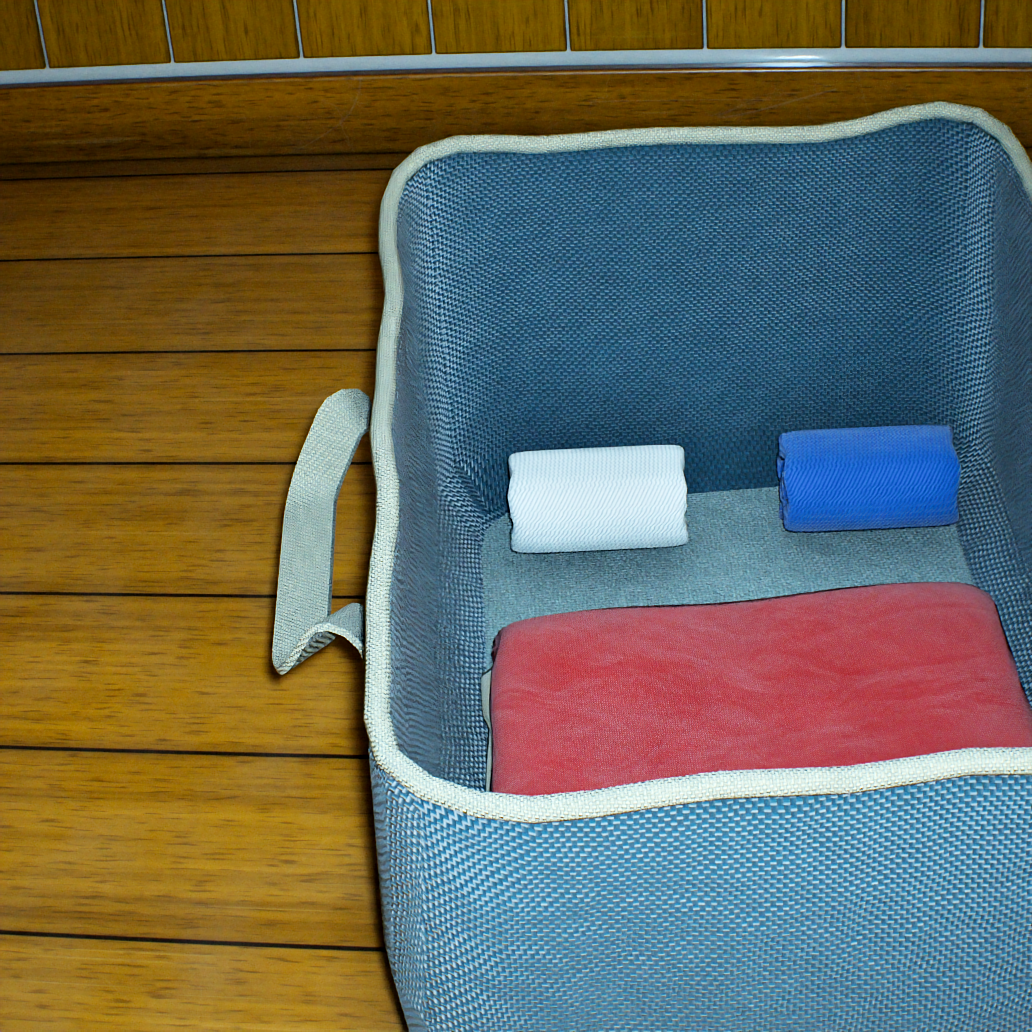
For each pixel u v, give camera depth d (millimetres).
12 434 1221
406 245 1005
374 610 735
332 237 1382
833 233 1054
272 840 939
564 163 1025
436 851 681
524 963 690
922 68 1393
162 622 1070
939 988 698
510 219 1042
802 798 654
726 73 1410
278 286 1336
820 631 962
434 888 689
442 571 1043
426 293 1041
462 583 1049
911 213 1050
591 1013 704
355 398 926
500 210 1038
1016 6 1366
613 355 1091
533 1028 707
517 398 1105
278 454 1184
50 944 897
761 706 930
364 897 908
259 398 1232
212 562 1108
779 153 1024
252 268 1357
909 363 1095
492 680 947
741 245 1055
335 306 1310
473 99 1442
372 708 697
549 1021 705
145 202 1444
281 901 909
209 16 1433
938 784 657
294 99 1455
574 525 1039
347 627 798
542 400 1106
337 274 1342
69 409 1238
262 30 1435
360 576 1089
